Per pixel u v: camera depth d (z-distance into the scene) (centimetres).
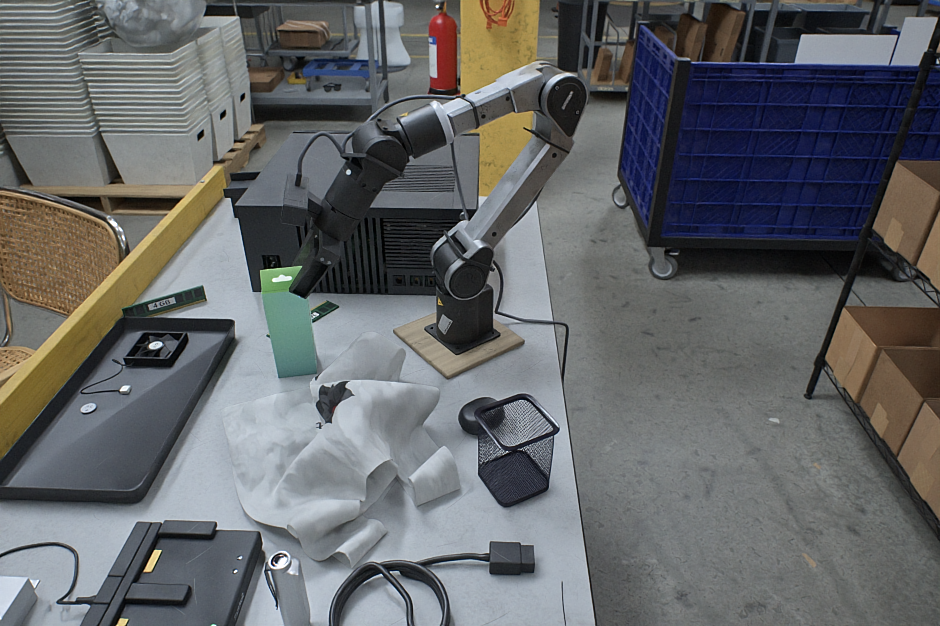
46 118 338.4
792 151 269.0
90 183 360.0
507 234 139.7
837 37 246.0
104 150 356.7
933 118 260.1
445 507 78.9
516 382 98.6
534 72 87.6
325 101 480.7
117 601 64.4
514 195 94.5
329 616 64.9
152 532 71.2
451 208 109.5
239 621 66.6
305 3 445.8
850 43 246.9
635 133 323.0
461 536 75.4
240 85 417.9
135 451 85.7
